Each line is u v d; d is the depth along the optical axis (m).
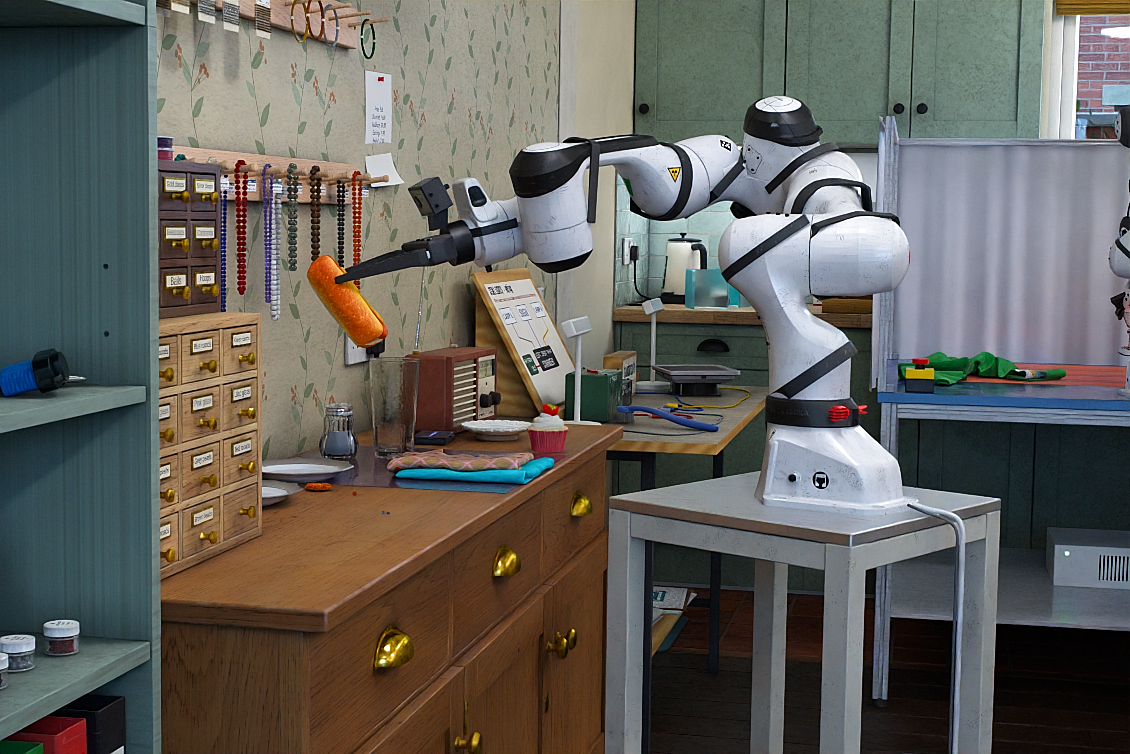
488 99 3.894
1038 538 5.259
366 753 1.866
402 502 2.335
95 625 1.648
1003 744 3.930
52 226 1.622
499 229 2.440
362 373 3.109
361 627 1.885
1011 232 5.079
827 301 5.342
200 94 2.397
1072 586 4.570
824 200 2.365
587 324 3.539
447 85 3.572
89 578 1.645
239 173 2.477
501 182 4.032
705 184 2.543
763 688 2.606
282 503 2.313
